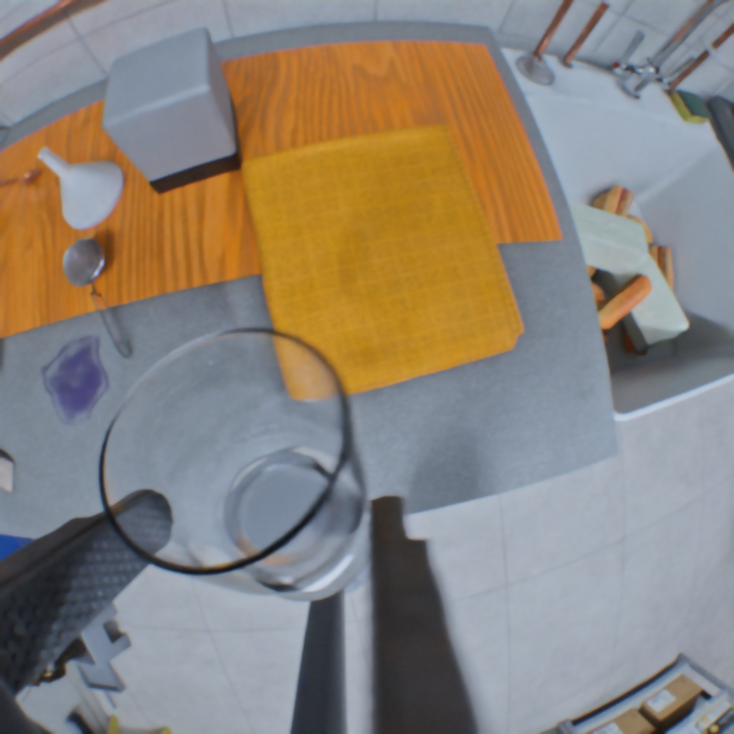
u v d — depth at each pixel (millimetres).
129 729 1000
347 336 324
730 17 221
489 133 365
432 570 70
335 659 563
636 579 1226
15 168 328
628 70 389
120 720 1004
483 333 330
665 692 1013
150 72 218
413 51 372
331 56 364
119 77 217
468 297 330
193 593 1127
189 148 282
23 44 221
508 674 1158
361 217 329
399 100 362
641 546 1241
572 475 1249
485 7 361
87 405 316
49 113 342
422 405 337
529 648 1175
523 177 362
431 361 326
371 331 326
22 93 298
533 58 427
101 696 1015
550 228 358
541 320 351
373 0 348
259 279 338
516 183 360
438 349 326
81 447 312
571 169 631
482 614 1182
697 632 1215
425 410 337
